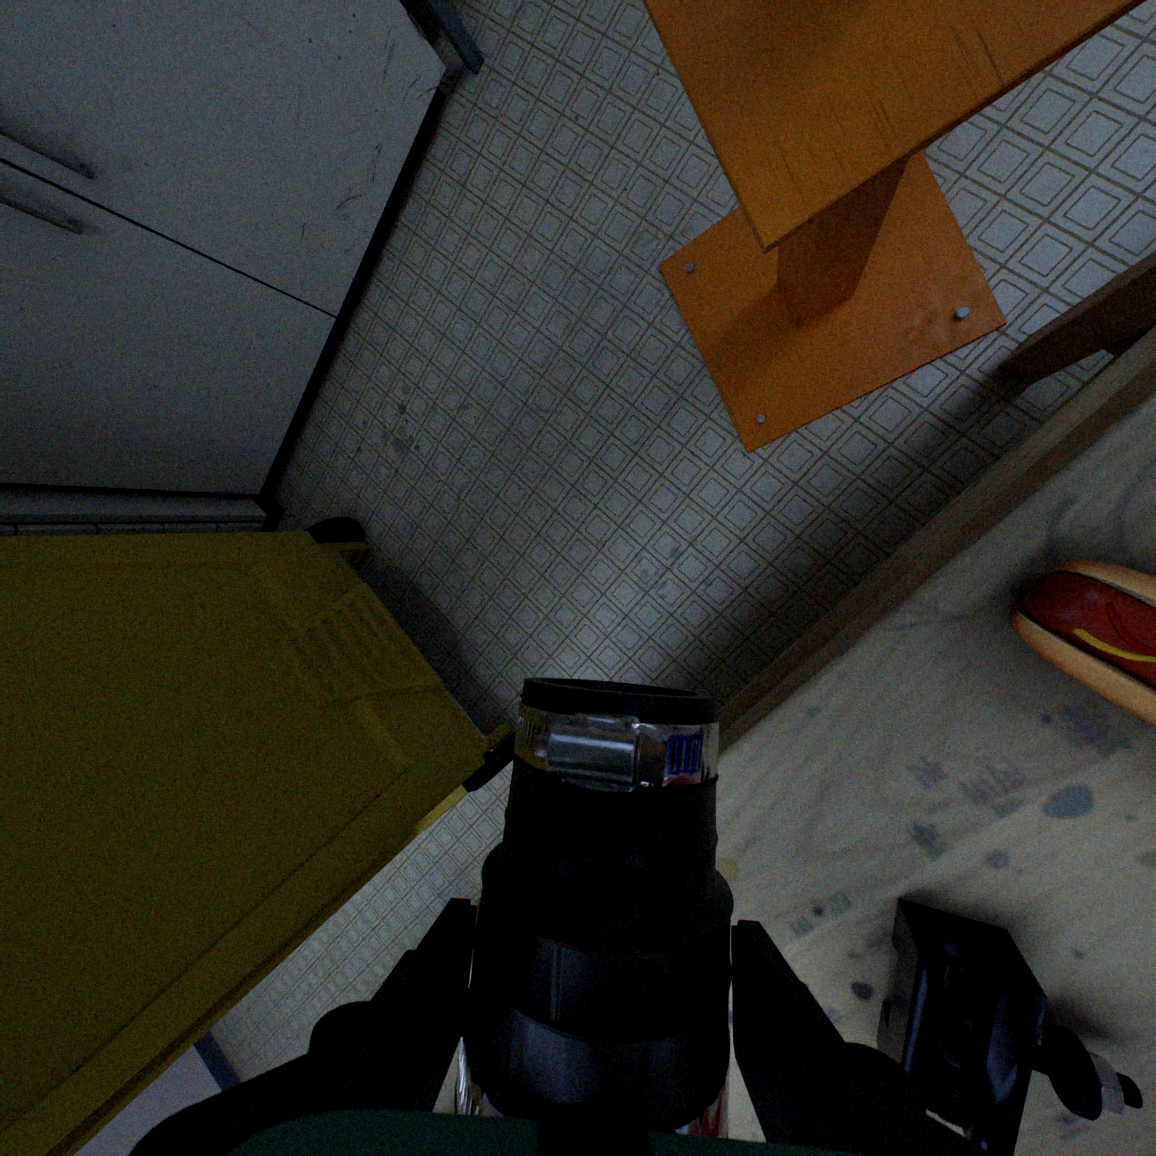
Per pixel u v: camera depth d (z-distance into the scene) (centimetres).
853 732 22.1
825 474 87.3
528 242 103.6
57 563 70.1
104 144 70.4
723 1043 10.3
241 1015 198.1
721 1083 10.0
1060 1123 21.0
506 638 120.0
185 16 67.7
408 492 126.0
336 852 68.8
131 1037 45.2
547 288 103.3
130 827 56.9
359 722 88.8
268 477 146.7
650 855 10.1
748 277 86.8
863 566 86.9
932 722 20.8
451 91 105.9
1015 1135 18.8
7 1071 40.7
